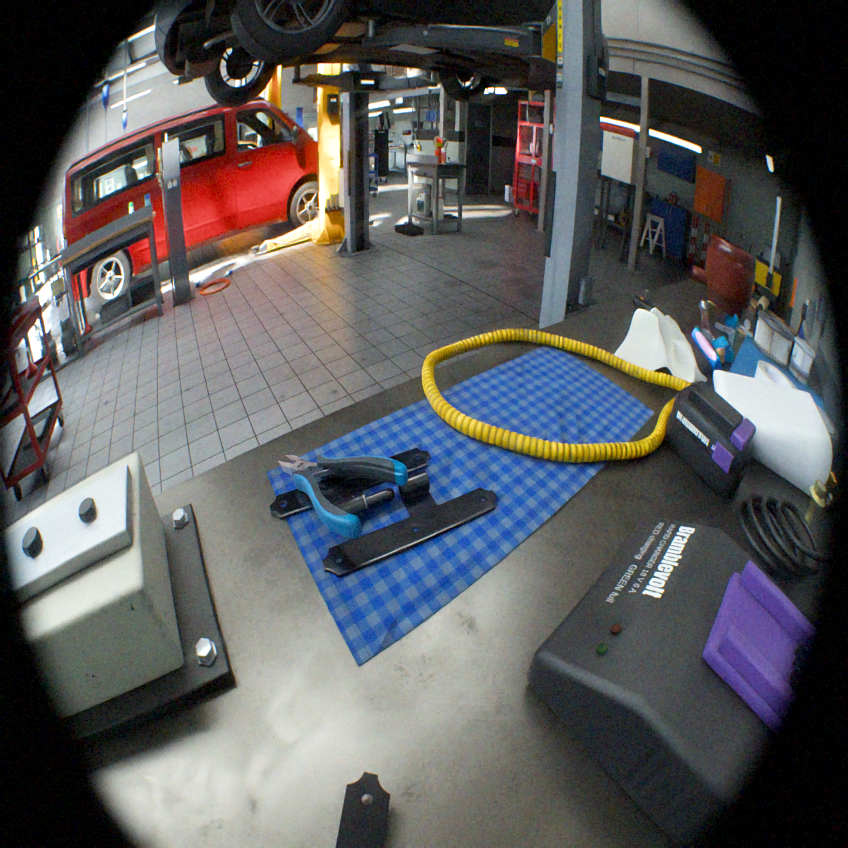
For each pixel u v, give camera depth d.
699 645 0.154
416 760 0.185
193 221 4.333
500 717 0.203
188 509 0.296
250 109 4.234
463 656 0.233
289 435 0.391
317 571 0.276
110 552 0.169
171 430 2.010
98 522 0.173
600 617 0.202
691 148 5.529
